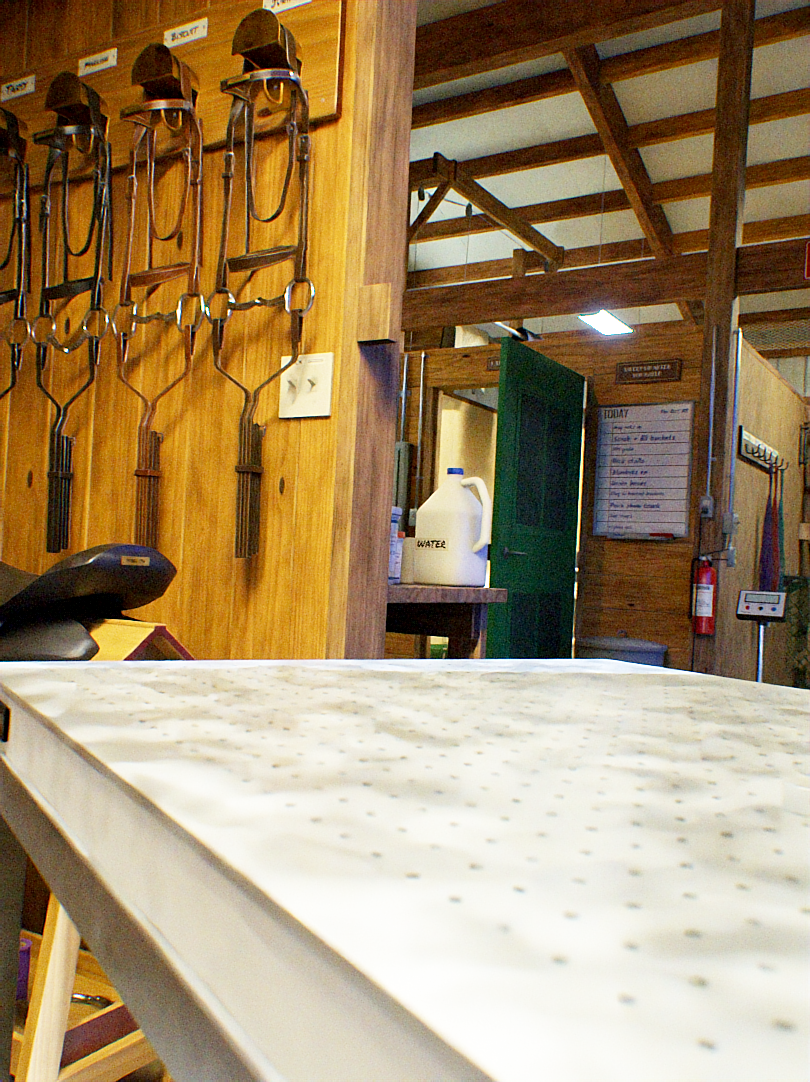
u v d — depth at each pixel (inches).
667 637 203.20
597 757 22.01
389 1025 9.64
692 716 29.74
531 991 9.47
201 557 74.95
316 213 70.53
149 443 73.98
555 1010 9.09
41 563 84.89
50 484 79.76
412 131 292.94
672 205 298.96
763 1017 9.22
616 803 17.57
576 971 10.00
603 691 35.15
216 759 19.65
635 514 207.48
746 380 215.61
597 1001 9.33
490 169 294.66
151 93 76.54
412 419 238.55
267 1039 12.08
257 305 69.67
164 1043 15.54
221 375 74.71
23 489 86.41
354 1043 10.22
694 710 31.19
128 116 73.30
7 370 88.29
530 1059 8.16
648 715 29.43
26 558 85.77
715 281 201.46
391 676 36.47
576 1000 9.33
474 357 230.27
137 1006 16.87
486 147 292.48
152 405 74.58
